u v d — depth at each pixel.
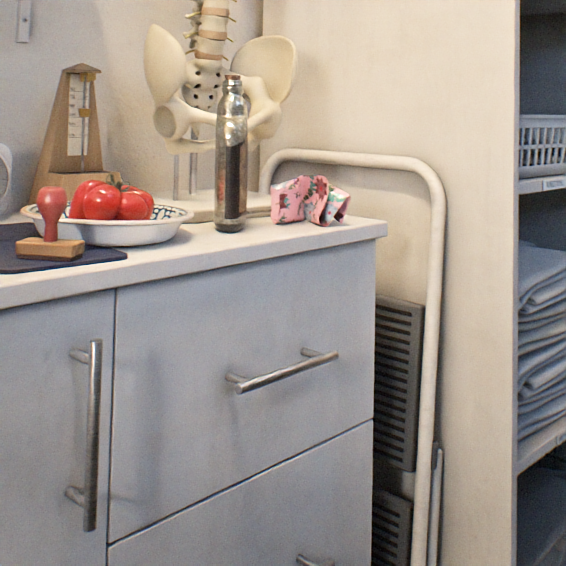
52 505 0.702
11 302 0.664
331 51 1.340
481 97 1.134
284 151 1.379
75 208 0.879
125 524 0.760
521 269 1.255
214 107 1.409
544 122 1.203
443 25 1.185
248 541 0.884
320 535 0.978
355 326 1.040
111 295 0.753
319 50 1.360
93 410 0.687
